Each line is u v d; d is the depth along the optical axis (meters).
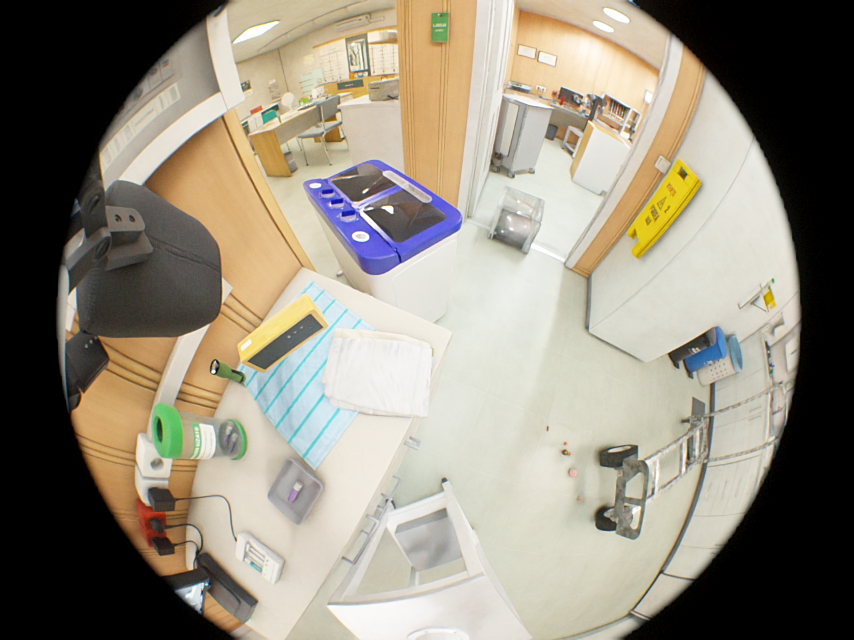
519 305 1.395
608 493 0.829
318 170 2.209
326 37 2.009
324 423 0.367
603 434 1.013
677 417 0.967
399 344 0.415
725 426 0.565
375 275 0.671
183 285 0.084
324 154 2.434
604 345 1.269
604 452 0.887
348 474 0.329
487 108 0.935
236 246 0.320
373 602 0.175
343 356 0.412
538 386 1.169
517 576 0.642
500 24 0.410
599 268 1.342
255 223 0.341
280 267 0.458
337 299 0.482
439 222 0.719
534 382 1.180
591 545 0.665
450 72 0.736
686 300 0.620
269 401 0.377
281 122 1.590
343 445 0.353
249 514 0.256
